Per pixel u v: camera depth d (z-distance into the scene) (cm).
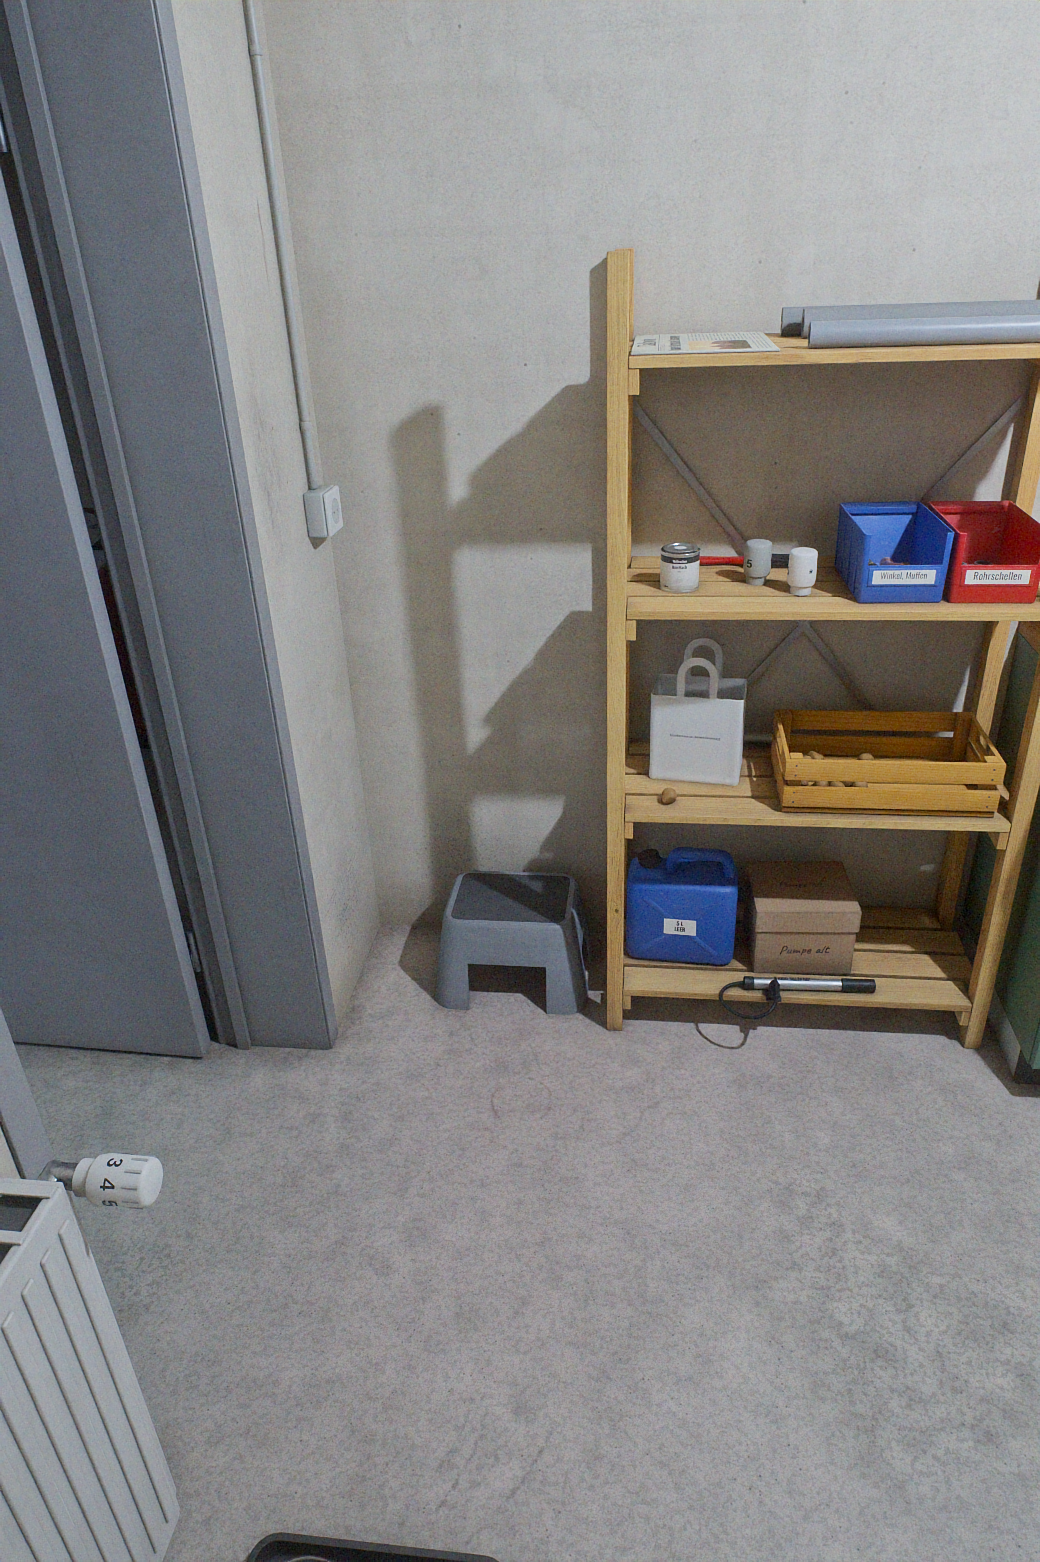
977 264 181.6
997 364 188.8
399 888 260.7
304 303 197.6
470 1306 170.3
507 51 174.8
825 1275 172.9
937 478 199.3
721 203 181.7
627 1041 224.8
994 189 176.1
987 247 180.3
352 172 186.1
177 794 198.2
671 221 183.9
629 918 226.4
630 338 188.9
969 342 158.9
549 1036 227.1
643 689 227.3
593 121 178.2
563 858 250.7
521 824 247.5
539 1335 165.3
